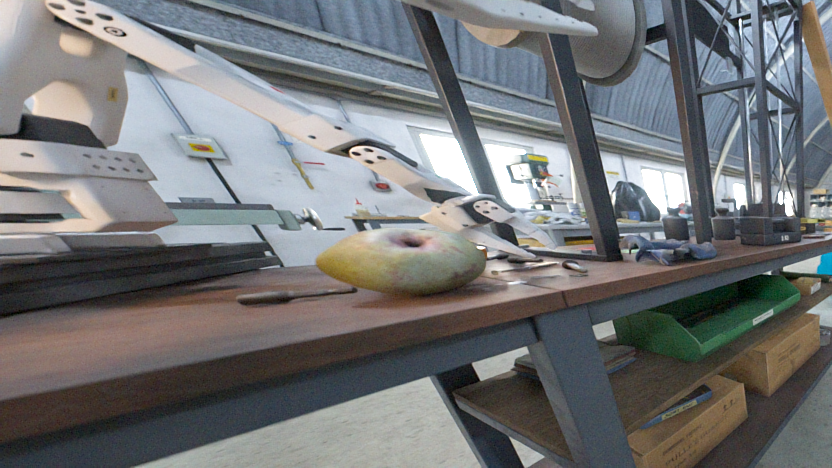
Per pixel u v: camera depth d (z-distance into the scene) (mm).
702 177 532
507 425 398
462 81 2518
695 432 587
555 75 325
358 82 2180
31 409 104
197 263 288
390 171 276
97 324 167
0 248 193
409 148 2639
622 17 425
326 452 753
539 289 252
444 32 2301
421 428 839
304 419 873
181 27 1626
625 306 318
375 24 2056
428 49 404
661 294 358
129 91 1723
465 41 2398
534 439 371
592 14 398
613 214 662
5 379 112
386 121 2513
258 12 1747
